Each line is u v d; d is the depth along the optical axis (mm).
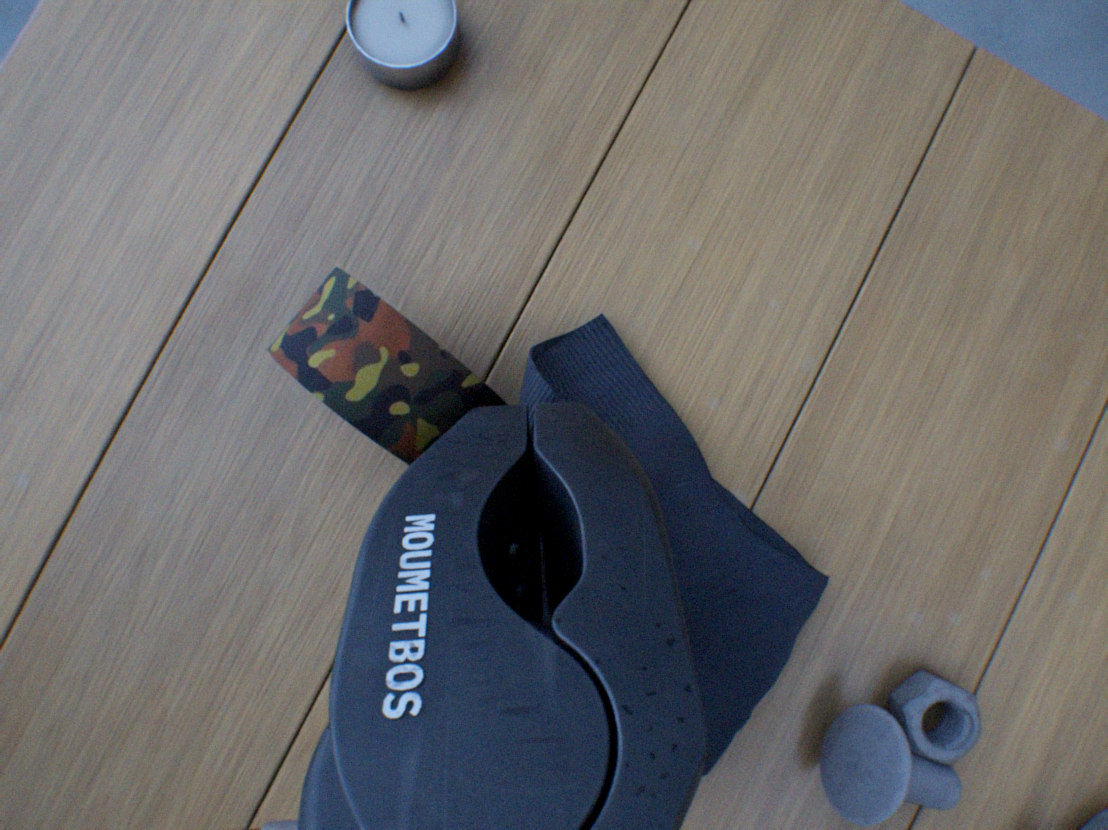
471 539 143
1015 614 261
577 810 103
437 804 104
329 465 250
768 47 266
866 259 264
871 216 265
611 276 259
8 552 243
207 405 249
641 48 264
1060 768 259
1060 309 267
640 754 109
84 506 245
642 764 108
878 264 264
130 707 243
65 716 241
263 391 250
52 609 243
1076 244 269
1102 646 262
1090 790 259
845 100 267
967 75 270
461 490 157
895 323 263
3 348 246
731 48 265
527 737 112
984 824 256
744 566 248
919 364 263
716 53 265
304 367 189
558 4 263
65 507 245
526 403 210
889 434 261
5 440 245
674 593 132
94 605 244
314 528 249
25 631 242
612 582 134
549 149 260
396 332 189
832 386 261
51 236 249
